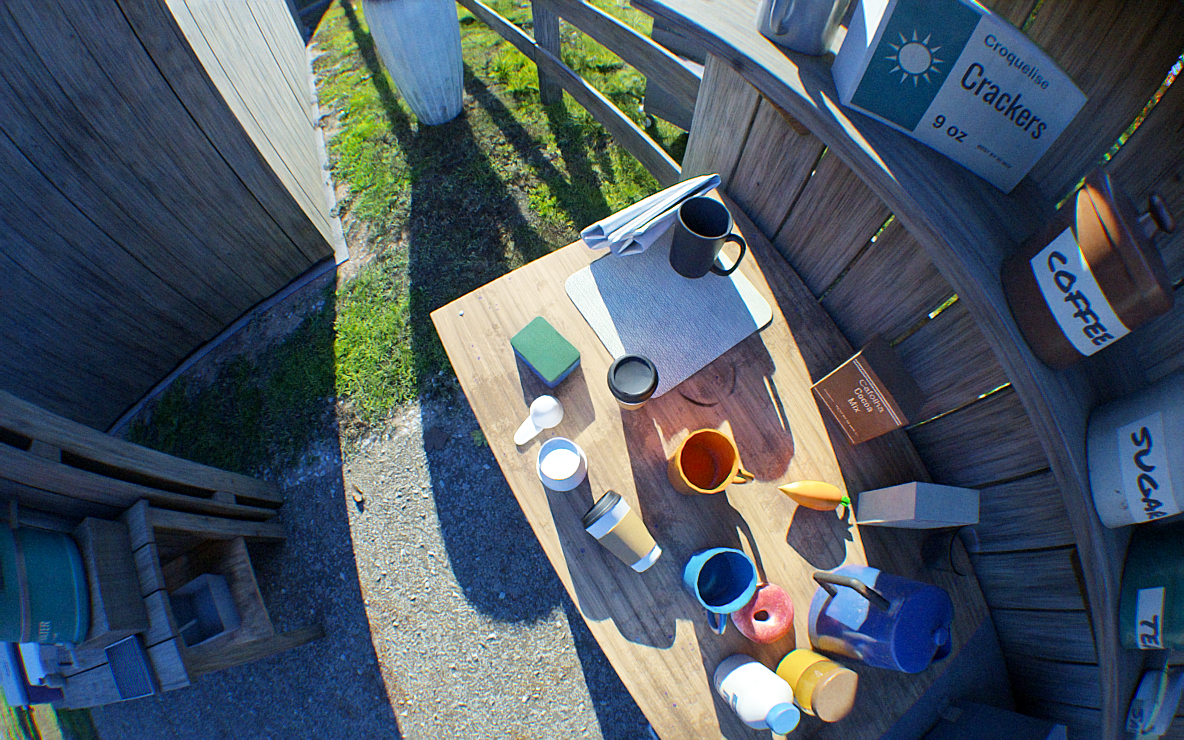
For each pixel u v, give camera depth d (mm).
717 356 638
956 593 473
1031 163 179
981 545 477
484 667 1171
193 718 931
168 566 982
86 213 715
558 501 566
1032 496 358
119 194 792
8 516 297
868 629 365
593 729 1085
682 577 510
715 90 649
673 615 505
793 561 524
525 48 1858
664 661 480
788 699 341
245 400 1518
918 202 205
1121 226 77
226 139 984
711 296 677
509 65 2282
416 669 1159
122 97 570
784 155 599
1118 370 158
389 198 1897
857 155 229
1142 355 158
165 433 1443
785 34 259
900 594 356
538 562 1309
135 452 703
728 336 650
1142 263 69
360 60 2557
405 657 1173
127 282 1050
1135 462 90
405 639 1199
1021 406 358
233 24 992
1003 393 385
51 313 785
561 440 531
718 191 770
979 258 190
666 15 304
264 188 1250
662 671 475
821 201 580
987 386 410
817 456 579
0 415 260
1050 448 156
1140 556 86
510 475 580
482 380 632
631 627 501
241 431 1458
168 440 1440
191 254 1220
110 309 1052
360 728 1048
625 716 1102
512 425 606
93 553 474
